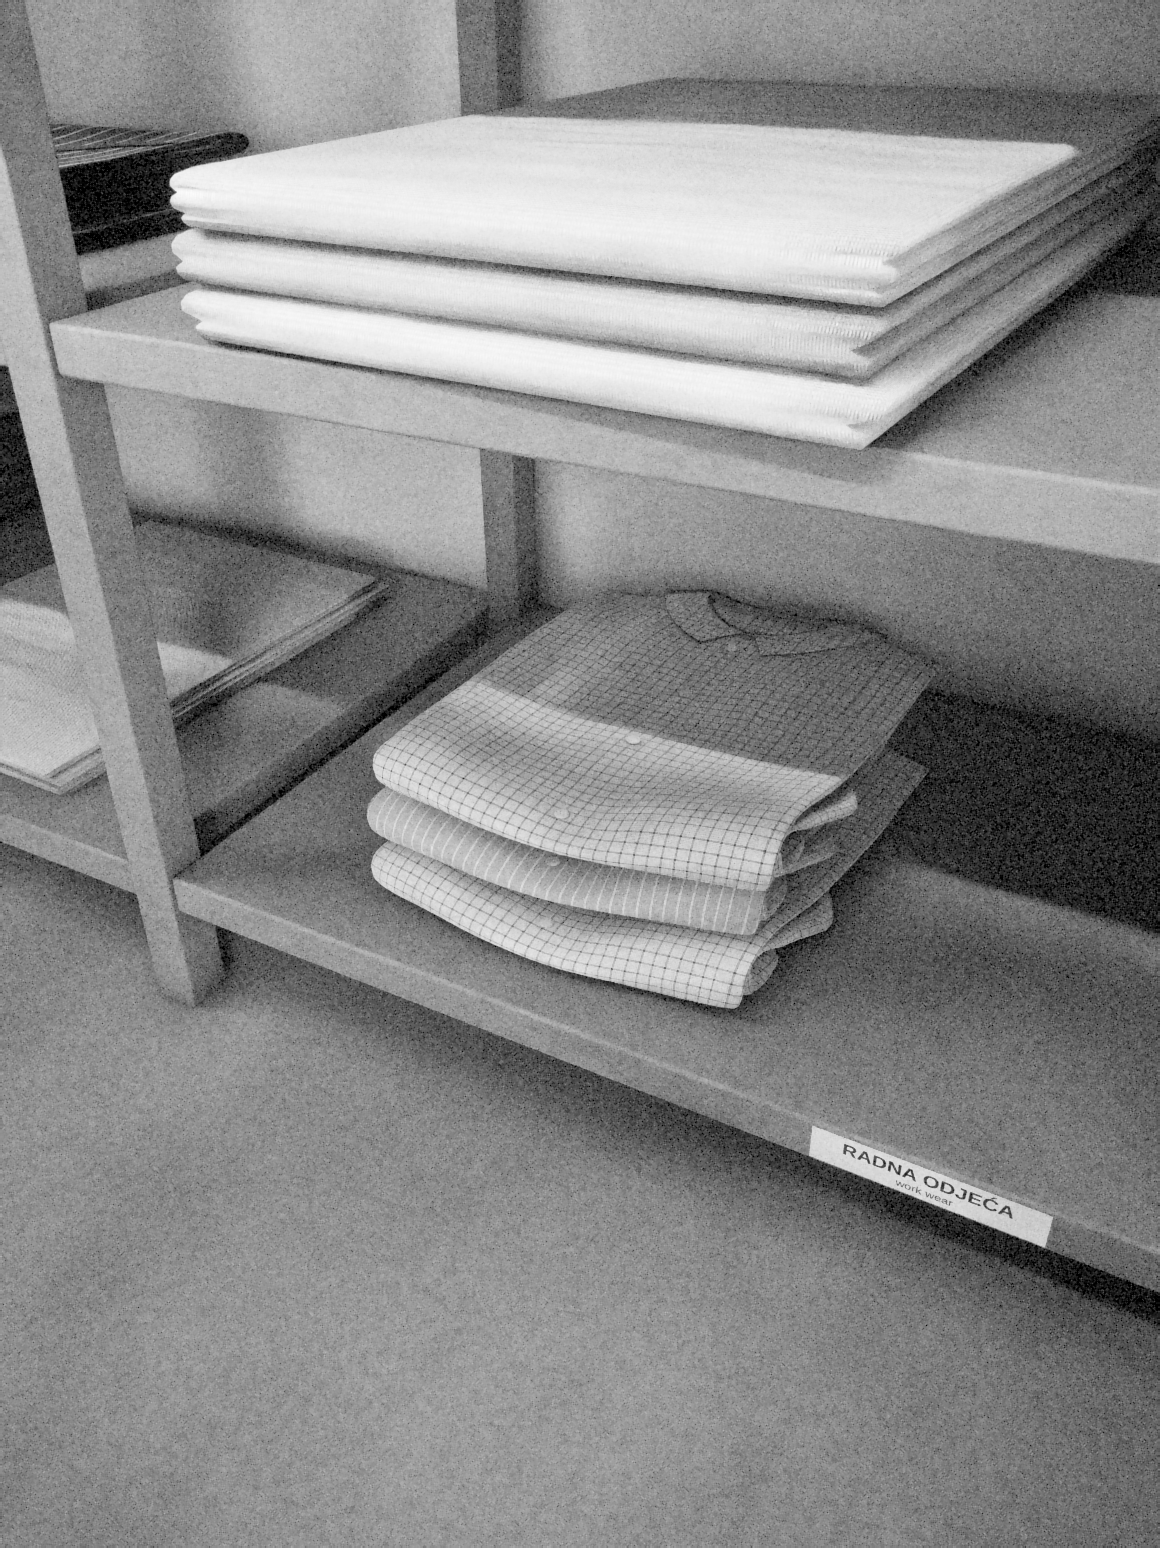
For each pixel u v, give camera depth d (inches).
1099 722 43.21
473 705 35.76
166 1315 30.35
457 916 33.95
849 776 33.05
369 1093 36.08
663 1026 31.34
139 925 42.38
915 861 36.71
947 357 21.74
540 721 35.92
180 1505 26.66
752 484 22.17
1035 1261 31.22
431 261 23.10
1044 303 27.42
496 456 47.33
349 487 54.13
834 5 36.91
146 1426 28.09
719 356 20.95
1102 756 41.19
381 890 35.97
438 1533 26.11
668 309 20.85
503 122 30.08
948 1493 26.63
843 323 19.55
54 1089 36.38
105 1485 27.03
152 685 34.16
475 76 40.88
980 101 32.03
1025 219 24.31
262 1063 37.10
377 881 36.32
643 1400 28.41
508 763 33.69
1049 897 35.27
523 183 22.65
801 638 40.47
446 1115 35.36
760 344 20.27
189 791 40.30
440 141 27.53
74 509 30.85
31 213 27.59
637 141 26.57
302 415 26.26
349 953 34.16
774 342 20.12
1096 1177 27.37
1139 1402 28.20
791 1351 29.34
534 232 21.29
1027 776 40.29
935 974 32.74
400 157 25.61
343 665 47.12
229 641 46.55
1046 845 37.26
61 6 49.68
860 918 34.64
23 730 41.52
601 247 20.79
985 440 21.04
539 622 49.81
